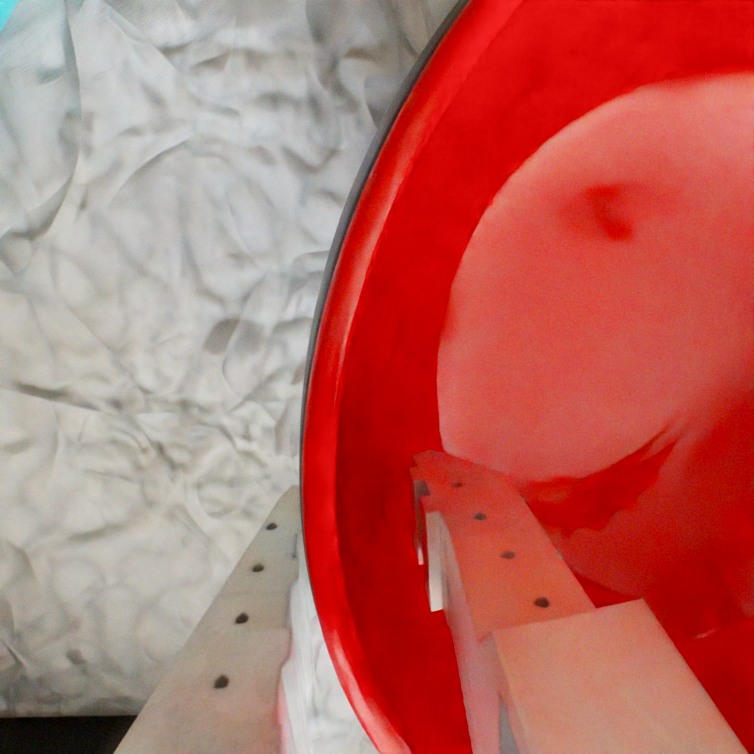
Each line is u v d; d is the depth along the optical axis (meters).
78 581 0.156
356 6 0.128
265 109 0.130
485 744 0.075
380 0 0.128
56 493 0.148
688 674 0.057
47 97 0.122
